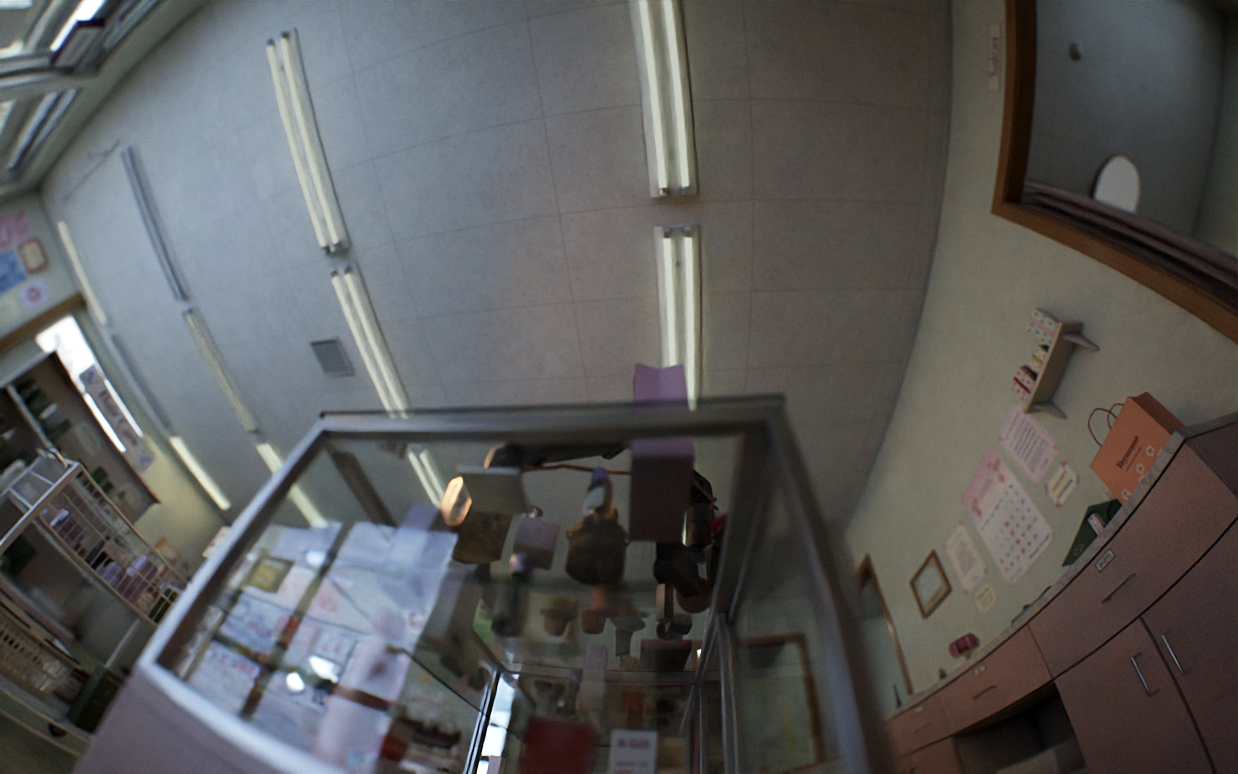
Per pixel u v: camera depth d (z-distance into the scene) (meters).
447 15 1.378
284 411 2.873
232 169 1.813
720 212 1.764
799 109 1.451
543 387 2.420
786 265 1.852
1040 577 0.913
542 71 1.506
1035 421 1.038
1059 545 0.851
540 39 1.427
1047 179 1.285
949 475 1.598
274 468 3.273
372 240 2.018
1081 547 0.614
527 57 1.475
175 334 2.600
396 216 1.934
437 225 1.946
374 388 2.594
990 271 1.251
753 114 1.501
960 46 1.050
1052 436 0.947
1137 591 0.353
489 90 1.567
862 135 1.452
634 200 1.787
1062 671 0.495
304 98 1.578
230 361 2.664
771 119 1.499
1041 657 0.581
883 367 2.068
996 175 1.091
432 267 2.076
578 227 1.887
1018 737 0.697
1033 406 0.976
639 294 2.039
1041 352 0.938
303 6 1.321
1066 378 0.883
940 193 1.487
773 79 1.401
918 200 1.549
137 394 3.211
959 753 0.768
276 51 1.410
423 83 1.558
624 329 2.155
